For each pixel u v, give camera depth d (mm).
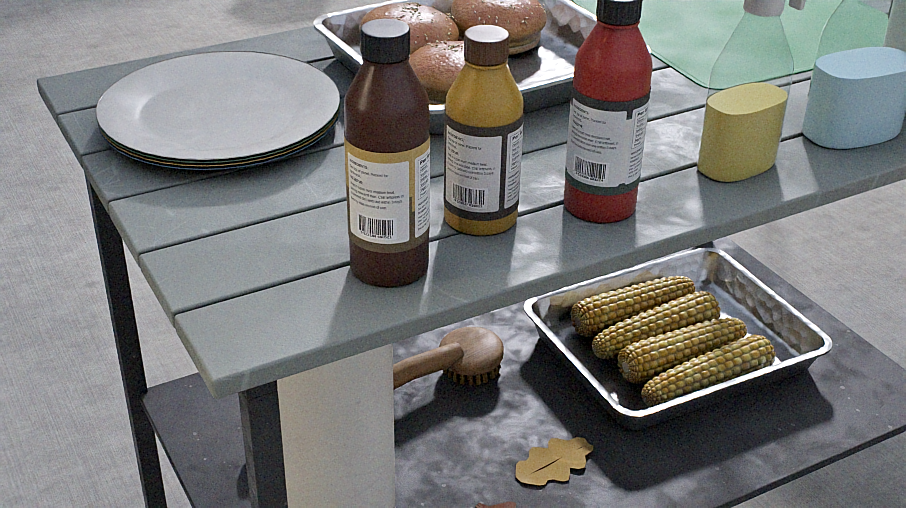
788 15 1362
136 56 2721
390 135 830
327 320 869
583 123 941
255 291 904
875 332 1888
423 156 855
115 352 1820
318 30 1216
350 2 3010
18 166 2293
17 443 1650
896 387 1447
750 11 977
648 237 969
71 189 2224
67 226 2117
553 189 1031
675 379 1387
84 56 2718
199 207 998
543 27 1256
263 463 893
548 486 1299
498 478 1308
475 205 948
